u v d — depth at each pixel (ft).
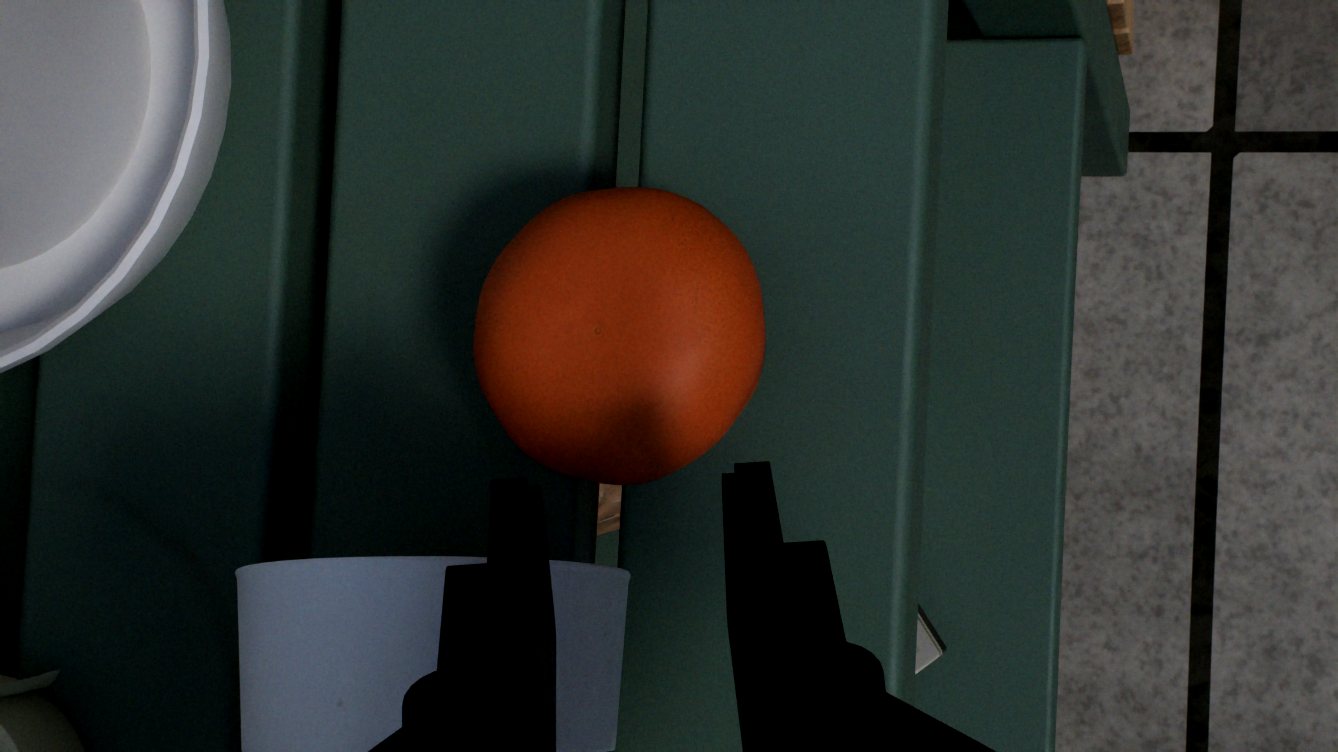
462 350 1.160
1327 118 3.267
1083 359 3.365
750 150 1.113
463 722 0.740
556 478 1.138
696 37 1.125
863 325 1.088
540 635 0.785
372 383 1.176
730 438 1.108
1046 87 2.236
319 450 1.186
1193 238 3.321
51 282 1.231
